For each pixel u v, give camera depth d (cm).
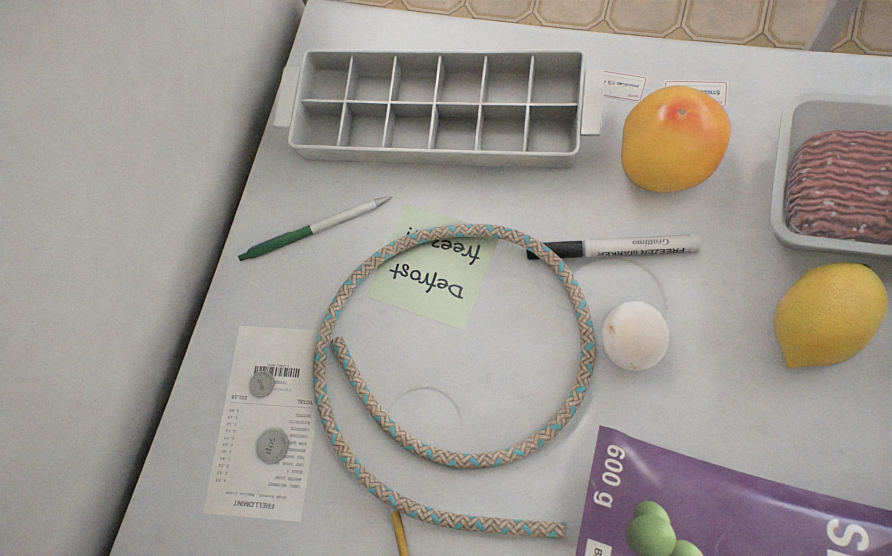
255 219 65.2
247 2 64.4
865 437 52.4
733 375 54.8
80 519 56.4
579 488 54.1
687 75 62.8
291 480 57.6
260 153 67.2
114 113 50.9
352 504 56.3
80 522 56.5
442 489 55.6
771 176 59.0
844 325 49.5
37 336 48.2
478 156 60.8
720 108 55.8
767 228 57.8
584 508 51.6
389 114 63.5
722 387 54.7
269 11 68.2
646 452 51.5
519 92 64.4
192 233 62.6
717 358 55.4
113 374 56.3
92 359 53.7
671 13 167.8
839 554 46.7
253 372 60.8
